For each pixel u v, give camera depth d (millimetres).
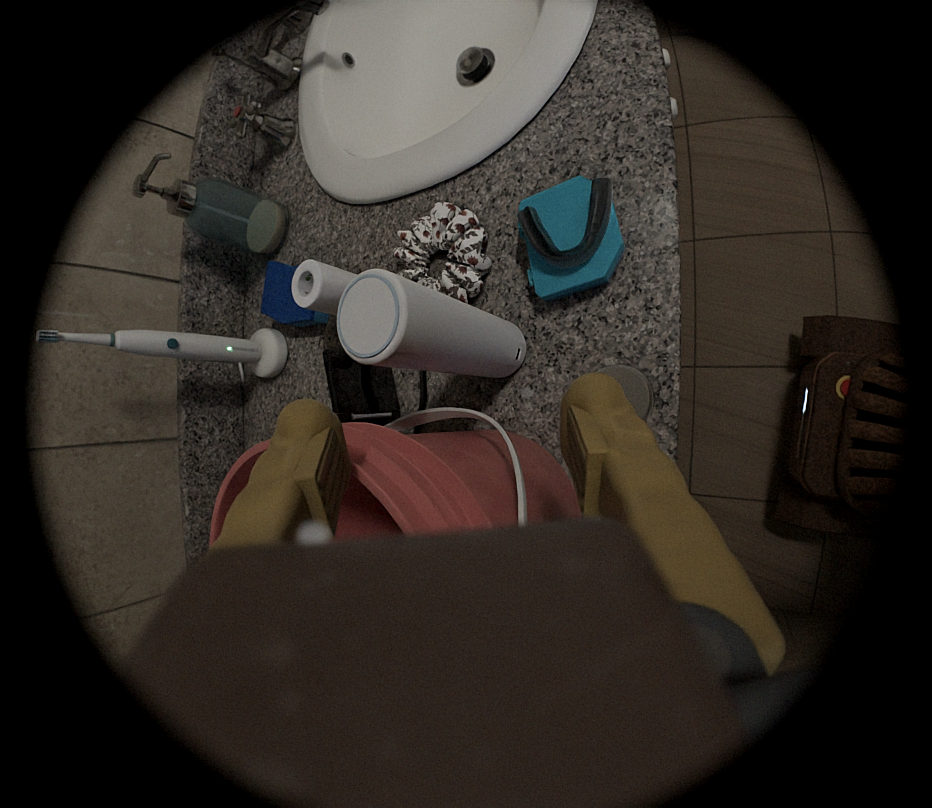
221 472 503
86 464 376
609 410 114
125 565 410
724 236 920
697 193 944
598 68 276
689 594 57
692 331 971
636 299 274
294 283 349
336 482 115
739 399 921
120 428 409
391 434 180
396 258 361
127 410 416
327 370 321
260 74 461
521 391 321
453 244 323
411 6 491
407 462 152
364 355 192
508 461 236
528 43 294
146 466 436
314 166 430
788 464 801
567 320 300
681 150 956
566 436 127
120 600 400
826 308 812
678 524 71
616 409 116
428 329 197
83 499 372
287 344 475
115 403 404
